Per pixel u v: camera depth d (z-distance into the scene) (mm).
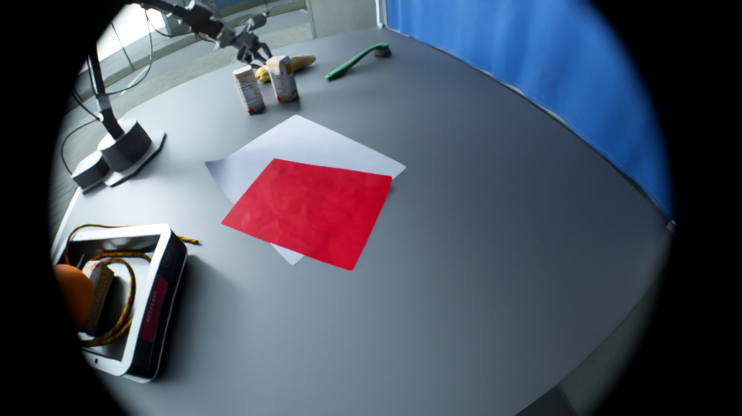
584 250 278
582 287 248
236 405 210
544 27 392
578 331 218
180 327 266
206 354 245
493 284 272
